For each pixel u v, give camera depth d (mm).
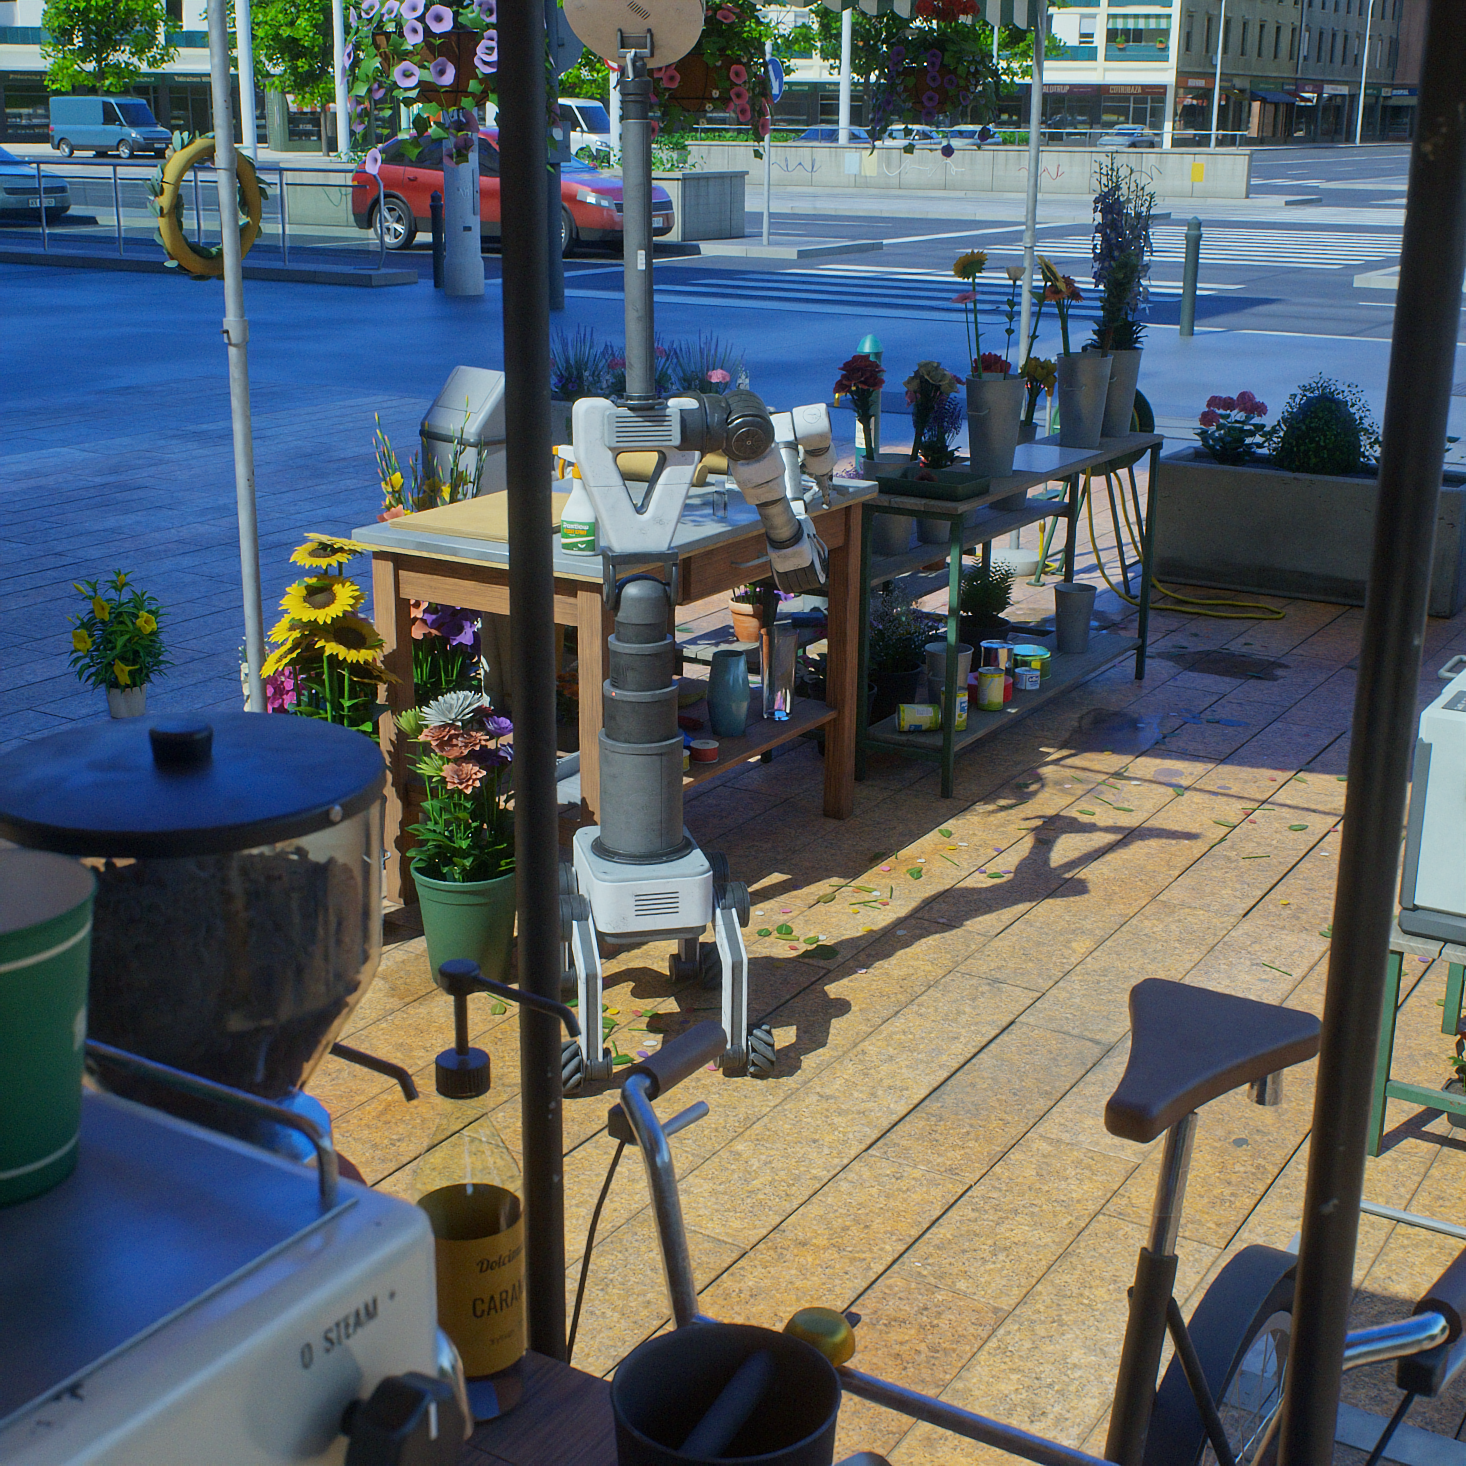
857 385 5774
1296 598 7770
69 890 752
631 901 3801
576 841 4002
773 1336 1277
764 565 4733
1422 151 943
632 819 3836
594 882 3804
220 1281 681
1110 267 6238
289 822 924
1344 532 7604
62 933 704
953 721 5418
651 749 3796
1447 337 962
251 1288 682
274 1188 740
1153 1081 1698
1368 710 1020
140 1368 639
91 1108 798
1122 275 5959
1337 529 7615
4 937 684
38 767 979
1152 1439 1939
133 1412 625
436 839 4161
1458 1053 3784
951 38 6256
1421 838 3431
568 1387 1405
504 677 5329
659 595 3756
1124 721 6179
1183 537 7942
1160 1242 1790
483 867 4358
